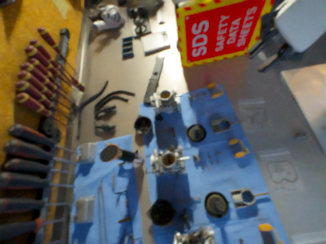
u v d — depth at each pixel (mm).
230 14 515
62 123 555
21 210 362
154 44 788
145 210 499
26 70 454
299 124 529
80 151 619
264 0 489
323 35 1728
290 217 432
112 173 564
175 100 564
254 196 451
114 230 489
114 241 477
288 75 776
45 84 514
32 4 567
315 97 709
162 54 772
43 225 418
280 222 431
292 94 740
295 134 516
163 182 524
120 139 614
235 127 561
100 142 626
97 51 864
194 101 631
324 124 655
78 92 759
